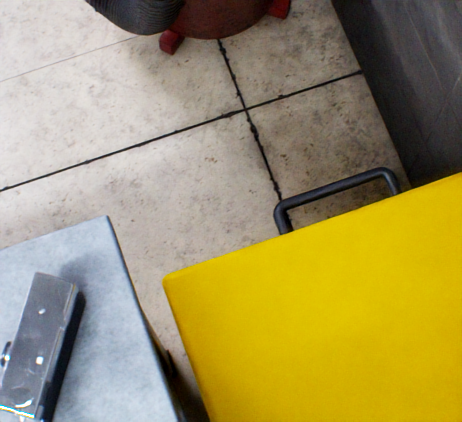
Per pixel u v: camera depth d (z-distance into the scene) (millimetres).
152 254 1819
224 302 1157
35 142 1886
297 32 1954
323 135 1889
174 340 1770
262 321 1150
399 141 1835
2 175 1866
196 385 1745
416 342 1142
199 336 1145
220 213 1843
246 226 1835
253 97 1912
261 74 1927
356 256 1174
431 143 1647
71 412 877
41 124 1897
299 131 1891
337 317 1151
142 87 1919
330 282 1164
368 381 1128
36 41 1951
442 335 1144
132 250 1821
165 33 1905
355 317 1151
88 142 1886
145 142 1889
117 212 1843
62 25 1961
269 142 1885
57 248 924
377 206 1193
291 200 1203
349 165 1870
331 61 1935
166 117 1900
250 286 1163
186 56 1939
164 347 1766
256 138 1891
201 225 1836
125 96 1914
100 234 928
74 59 1938
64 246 925
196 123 1897
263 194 1853
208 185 1859
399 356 1137
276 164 1871
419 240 1179
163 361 1549
